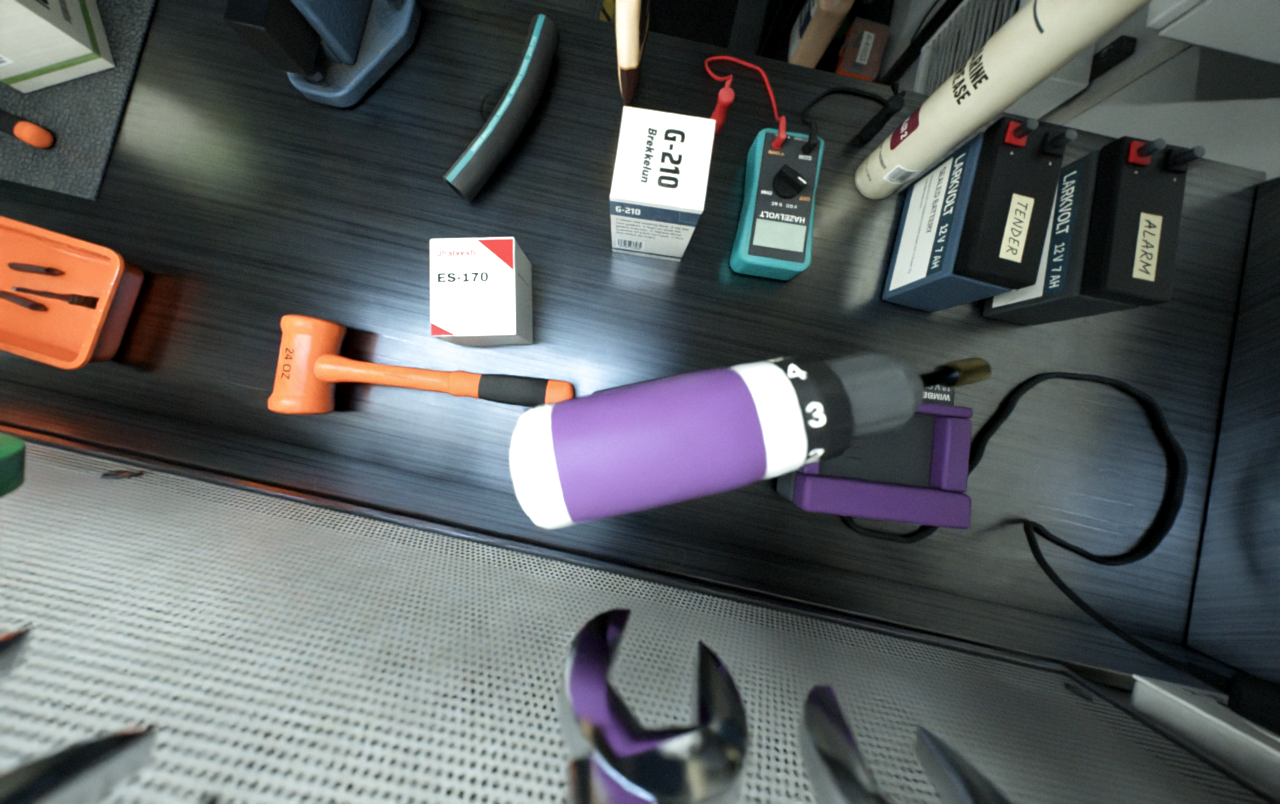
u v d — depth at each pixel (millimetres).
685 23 1316
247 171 367
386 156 369
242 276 362
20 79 352
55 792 55
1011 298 342
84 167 362
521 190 369
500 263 304
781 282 368
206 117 368
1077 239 298
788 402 127
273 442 350
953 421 308
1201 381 369
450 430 358
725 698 100
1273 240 360
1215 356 370
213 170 366
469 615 170
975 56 248
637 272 367
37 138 350
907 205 365
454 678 150
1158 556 361
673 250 342
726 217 370
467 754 109
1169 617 359
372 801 93
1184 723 216
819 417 126
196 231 363
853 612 268
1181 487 358
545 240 367
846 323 367
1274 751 188
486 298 303
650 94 375
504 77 374
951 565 359
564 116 373
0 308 354
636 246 345
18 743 89
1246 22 298
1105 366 369
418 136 370
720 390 127
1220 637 339
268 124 369
